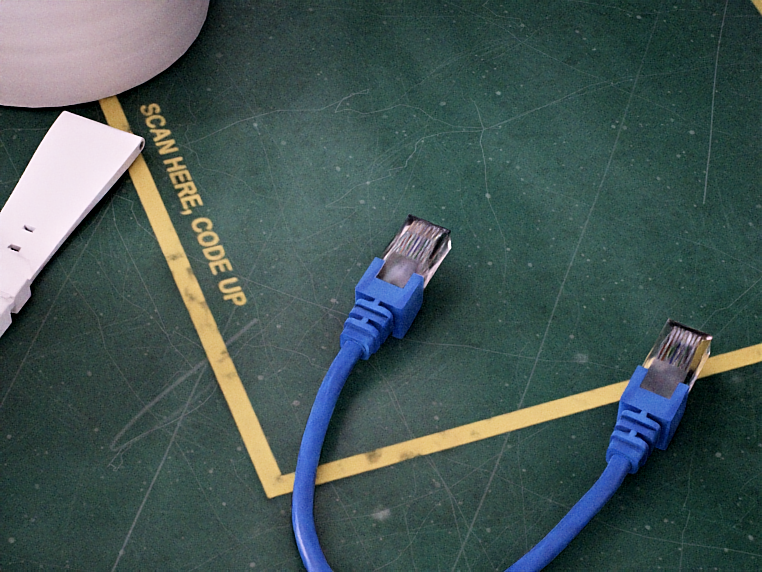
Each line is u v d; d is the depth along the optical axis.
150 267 0.559
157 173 0.582
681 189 0.586
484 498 0.514
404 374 0.539
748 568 0.504
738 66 0.621
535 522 0.510
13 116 0.594
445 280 0.560
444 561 0.501
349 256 0.565
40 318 0.546
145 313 0.548
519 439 0.526
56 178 0.572
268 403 0.531
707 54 0.624
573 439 0.527
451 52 0.620
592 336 0.550
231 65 0.612
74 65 0.586
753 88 0.615
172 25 0.600
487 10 0.633
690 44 0.626
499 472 0.519
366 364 0.540
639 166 0.592
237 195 0.578
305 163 0.587
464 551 0.504
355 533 0.506
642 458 0.515
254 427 0.525
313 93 0.606
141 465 0.516
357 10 0.630
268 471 0.516
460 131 0.598
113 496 0.510
